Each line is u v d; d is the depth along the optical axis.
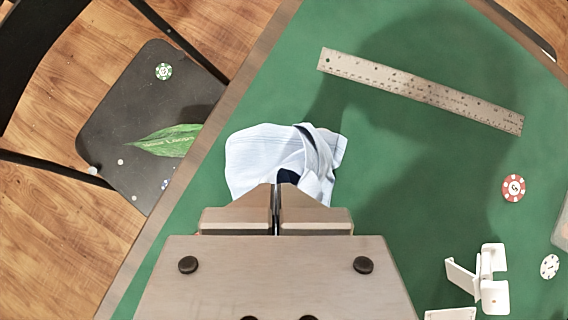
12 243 1.119
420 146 0.365
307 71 0.362
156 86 0.646
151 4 1.088
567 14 1.083
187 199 0.367
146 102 0.647
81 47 1.094
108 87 1.098
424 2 0.359
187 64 0.645
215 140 0.365
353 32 0.361
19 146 1.106
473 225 0.368
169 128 0.526
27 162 0.501
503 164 0.366
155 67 0.645
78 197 1.112
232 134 0.363
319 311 0.072
